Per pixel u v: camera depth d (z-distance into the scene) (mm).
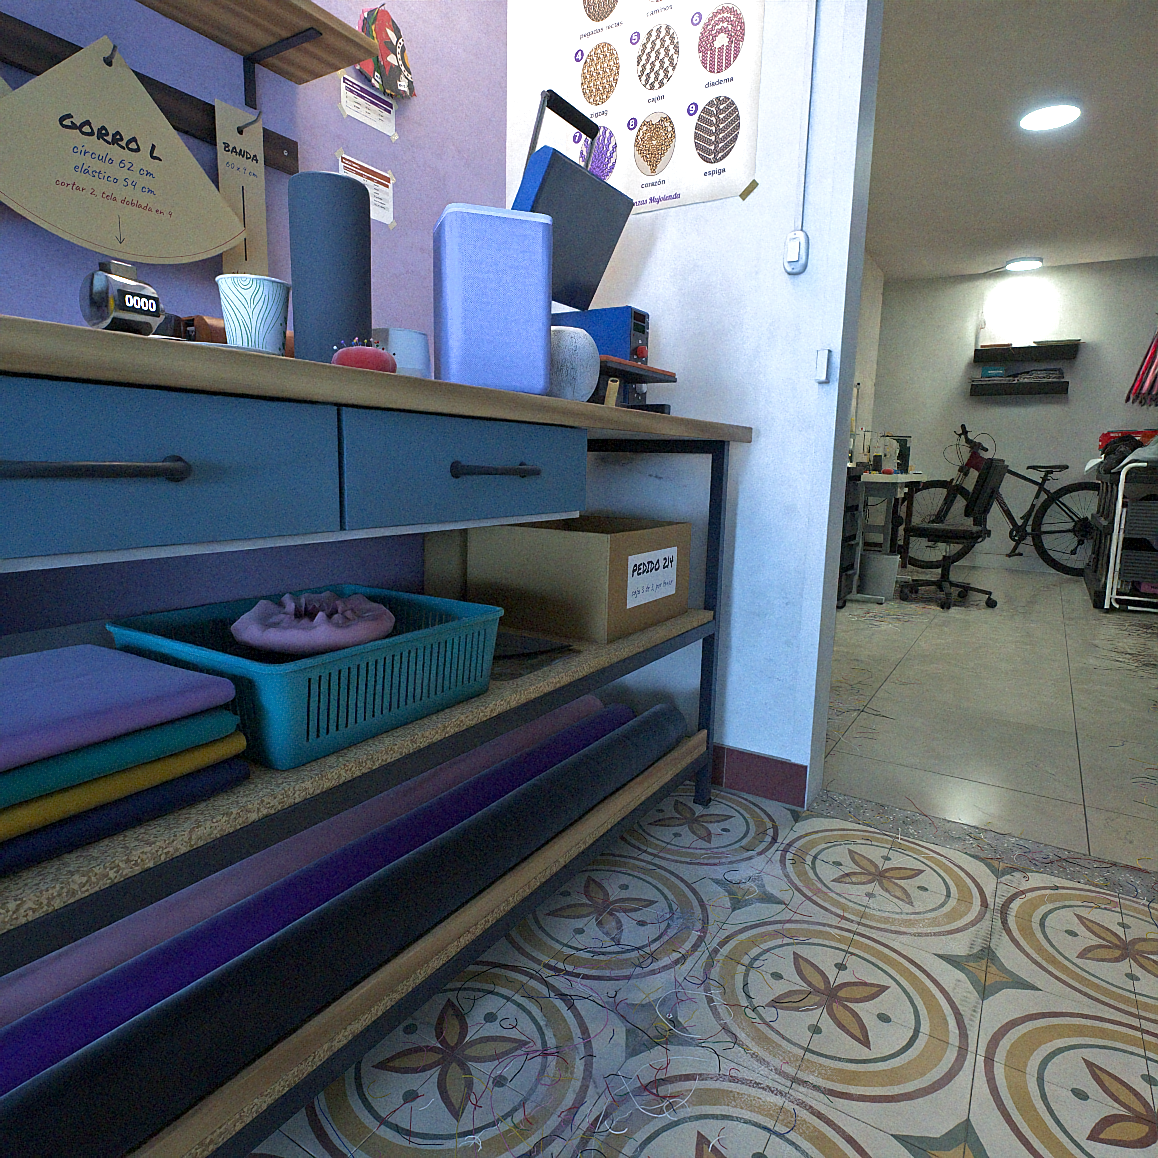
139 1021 707
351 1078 957
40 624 1147
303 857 1063
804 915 1324
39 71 1059
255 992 766
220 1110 705
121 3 1154
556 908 1331
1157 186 4079
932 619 3970
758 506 1707
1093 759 2083
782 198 1598
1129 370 5532
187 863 645
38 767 581
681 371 1768
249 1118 734
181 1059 694
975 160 3794
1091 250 5282
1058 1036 1057
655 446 1697
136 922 887
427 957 941
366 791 816
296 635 885
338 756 813
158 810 659
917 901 1379
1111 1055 1025
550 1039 1029
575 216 1464
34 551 501
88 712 620
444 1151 859
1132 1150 882
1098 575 4743
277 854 1047
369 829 1162
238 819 689
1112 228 4797
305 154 1453
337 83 1498
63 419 507
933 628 3743
